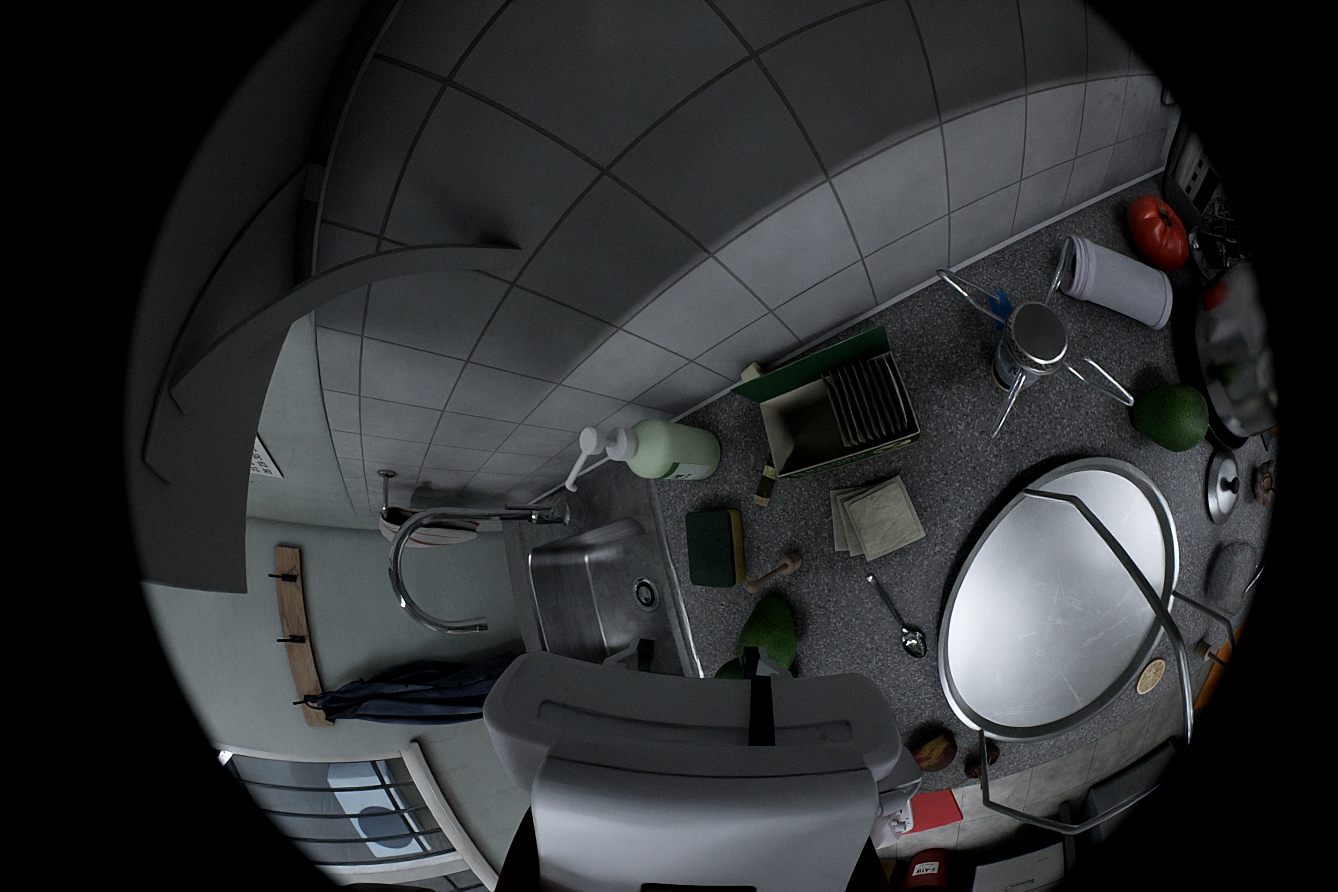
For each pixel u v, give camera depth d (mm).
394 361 199
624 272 211
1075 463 165
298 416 188
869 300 307
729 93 106
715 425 439
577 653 694
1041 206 164
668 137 126
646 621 687
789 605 340
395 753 374
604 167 134
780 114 120
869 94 104
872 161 150
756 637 289
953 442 262
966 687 194
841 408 245
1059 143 87
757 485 390
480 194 121
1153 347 101
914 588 262
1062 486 180
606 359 303
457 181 107
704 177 155
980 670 191
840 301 300
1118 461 130
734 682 140
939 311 279
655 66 87
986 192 164
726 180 159
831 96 108
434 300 169
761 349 357
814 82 100
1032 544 192
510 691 102
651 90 99
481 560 979
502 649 875
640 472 352
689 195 165
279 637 250
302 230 70
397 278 139
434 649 686
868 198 181
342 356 162
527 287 195
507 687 104
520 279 186
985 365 246
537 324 231
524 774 73
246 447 61
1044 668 143
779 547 361
